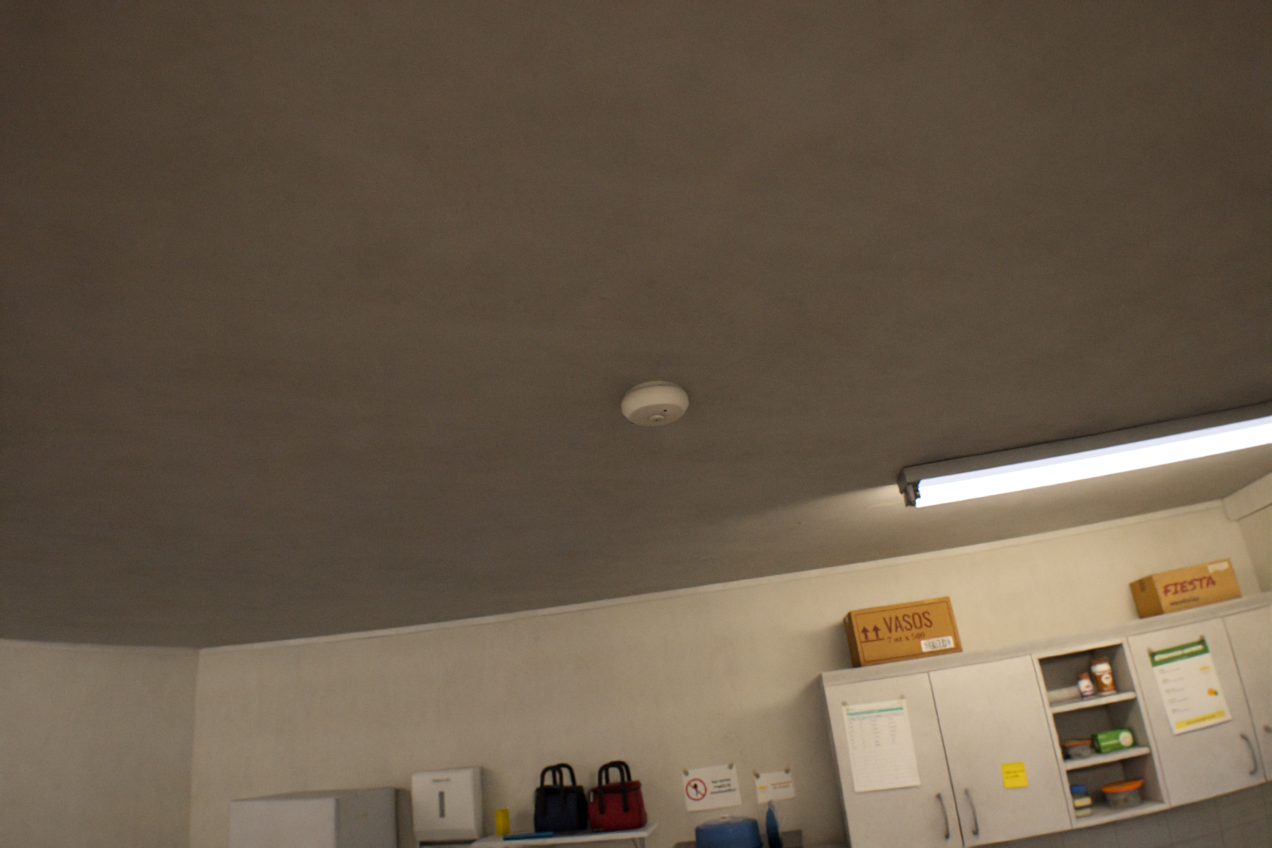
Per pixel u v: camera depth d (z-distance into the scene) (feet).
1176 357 3.991
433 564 6.651
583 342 3.085
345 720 9.714
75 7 1.380
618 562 7.493
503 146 1.998
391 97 1.788
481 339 2.967
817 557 8.519
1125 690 7.410
